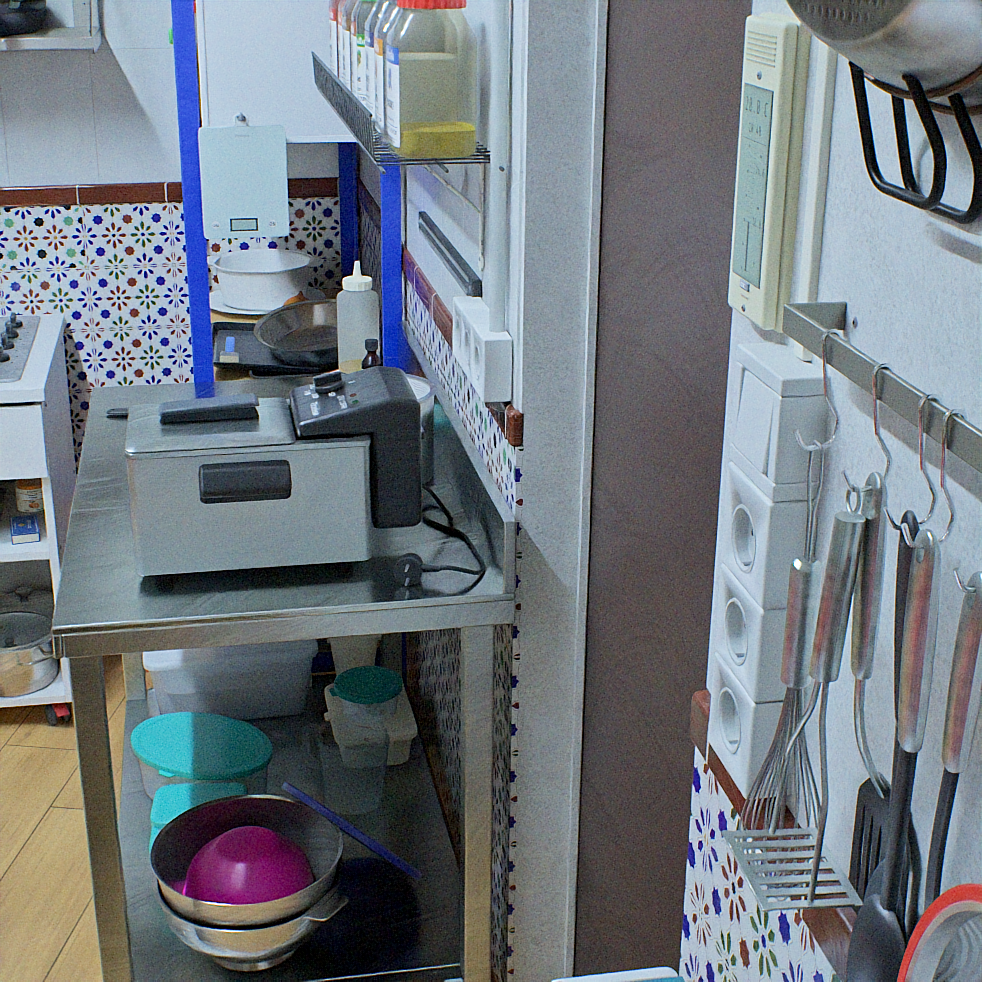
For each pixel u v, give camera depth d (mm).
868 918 822
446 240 2310
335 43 2502
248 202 2672
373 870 2416
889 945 805
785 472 966
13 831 2893
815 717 1007
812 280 957
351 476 1942
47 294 3497
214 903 2064
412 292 2752
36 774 3085
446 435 2313
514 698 2039
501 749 2140
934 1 651
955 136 773
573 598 2001
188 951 2222
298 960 2206
